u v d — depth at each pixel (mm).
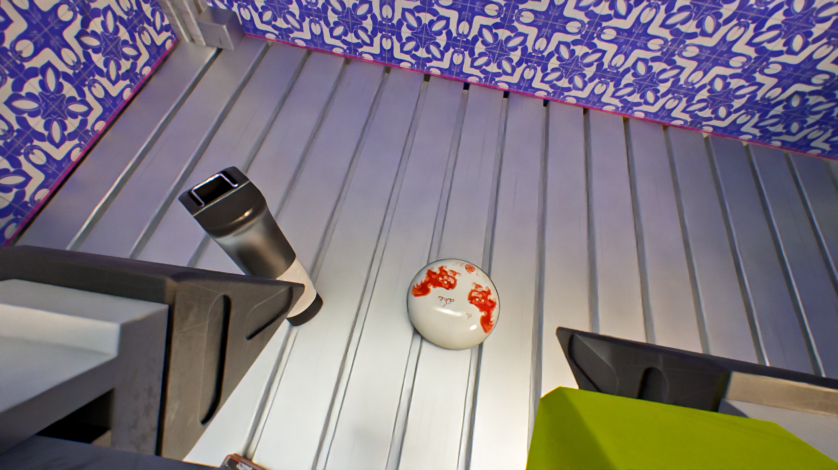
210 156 414
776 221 448
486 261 398
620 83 470
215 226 194
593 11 402
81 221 363
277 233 241
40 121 350
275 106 460
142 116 431
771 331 378
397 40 477
